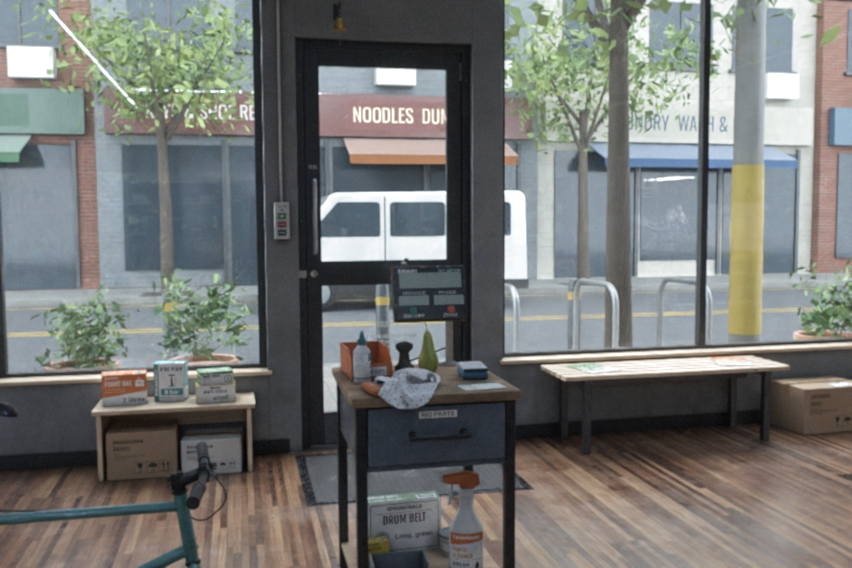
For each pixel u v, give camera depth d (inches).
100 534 139.22
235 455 173.13
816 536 136.35
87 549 132.81
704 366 194.82
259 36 184.01
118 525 143.35
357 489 76.45
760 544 133.26
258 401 185.96
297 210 184.71
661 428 207.45
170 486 89.14
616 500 154.86
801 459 180.10
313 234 186.33
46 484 165.91
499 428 78.80
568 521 144.26
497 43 191.61
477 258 194.36
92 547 133.63
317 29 182.73
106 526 142.89
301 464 178.82
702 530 139.54
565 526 141.92
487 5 190.45
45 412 176.50
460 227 195.99
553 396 200.97
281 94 182.12
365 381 82.07
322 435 192.61
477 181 193.00
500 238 195.20
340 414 90.25
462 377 84.09
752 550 130.88
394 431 76.63
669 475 169.70
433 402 76.89
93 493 160.34
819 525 141.24
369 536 87.82
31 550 132.41
